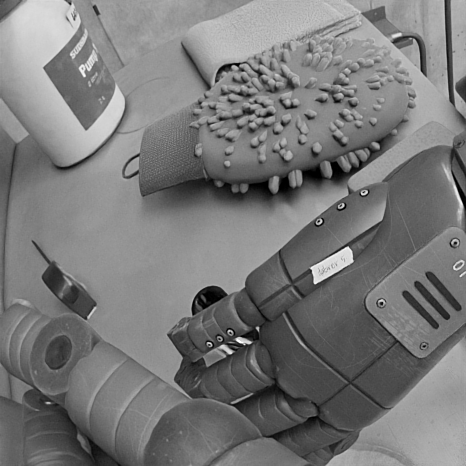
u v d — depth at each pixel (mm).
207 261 375
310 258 150
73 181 426
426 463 306
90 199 412
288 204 398
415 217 153
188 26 801
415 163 160
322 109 379
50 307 355
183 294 362
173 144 377
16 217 409
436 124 368
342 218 153
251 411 172
